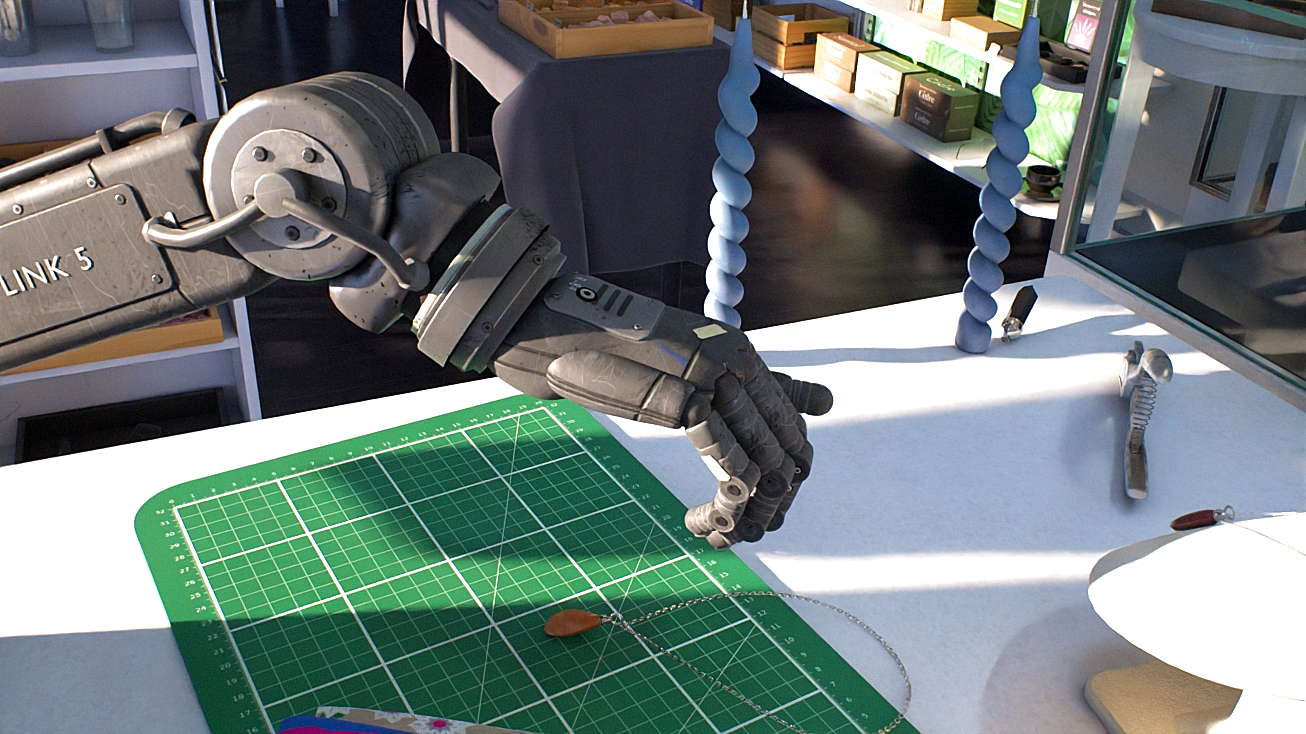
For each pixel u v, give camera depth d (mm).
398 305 429
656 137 2222
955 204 3452
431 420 663
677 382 416
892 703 494
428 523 582
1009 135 690
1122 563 468
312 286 2835
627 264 2326
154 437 2063
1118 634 536
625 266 2327
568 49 2098
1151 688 495
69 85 1837
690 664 505
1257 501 630
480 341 423
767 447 429
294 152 405
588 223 2248
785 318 2783
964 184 3597
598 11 2243
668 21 2160
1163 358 610
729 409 425
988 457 657
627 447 652
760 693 492
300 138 403
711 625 526
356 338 2621
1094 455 663
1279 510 624
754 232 3218
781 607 539
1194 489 637
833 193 3491
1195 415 704
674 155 2257
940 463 650
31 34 1642
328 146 404
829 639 526
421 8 2712
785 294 2894
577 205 2195
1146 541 490
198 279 436
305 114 401
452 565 555
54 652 501
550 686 491
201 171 422
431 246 417
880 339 773
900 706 492
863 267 3048
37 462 619
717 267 705
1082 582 566
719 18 4540
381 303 428
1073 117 3246
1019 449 665
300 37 4756
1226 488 639
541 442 648
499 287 419
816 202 3424
